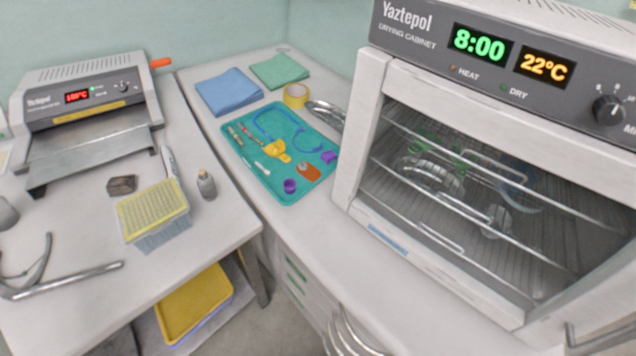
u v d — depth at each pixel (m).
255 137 0.629
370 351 0.221
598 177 0.149
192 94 0.747
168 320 0.363
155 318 0.371
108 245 0.247
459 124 0.256
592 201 0.236
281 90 0.886
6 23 0.375
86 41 0.566
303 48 1.215
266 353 0.442
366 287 0.287
